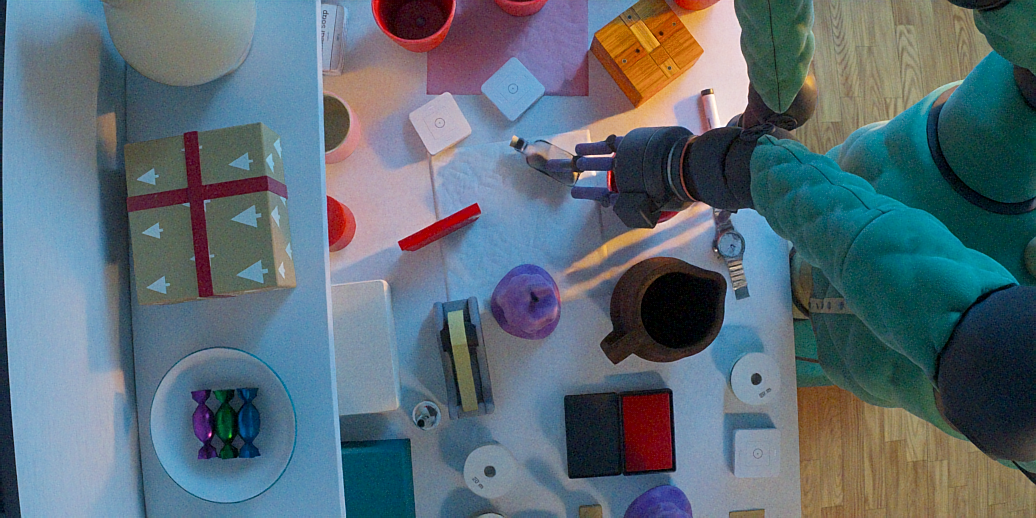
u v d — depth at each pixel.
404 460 1.032
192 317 0.721
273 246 0.664
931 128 0.899
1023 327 0.426
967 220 0.878
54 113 0.598
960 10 1.930
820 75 1.919
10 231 0.532
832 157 1.070
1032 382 0.415
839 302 1.004
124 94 0.726
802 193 0.624
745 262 1.154
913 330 0.489
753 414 1.147
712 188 0.794
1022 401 0.418
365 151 1.154
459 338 1.074
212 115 0.727
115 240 0.699
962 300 0.466
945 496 1.887
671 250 1.153
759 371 1.124
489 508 1.138
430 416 1.116
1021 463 0.540
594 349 1.148
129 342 0.715
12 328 0.528
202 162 0.665
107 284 0.679
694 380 1.147
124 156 0.666
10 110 0.535
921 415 0.917
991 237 0.883
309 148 0.727
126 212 0.724
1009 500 1.888
